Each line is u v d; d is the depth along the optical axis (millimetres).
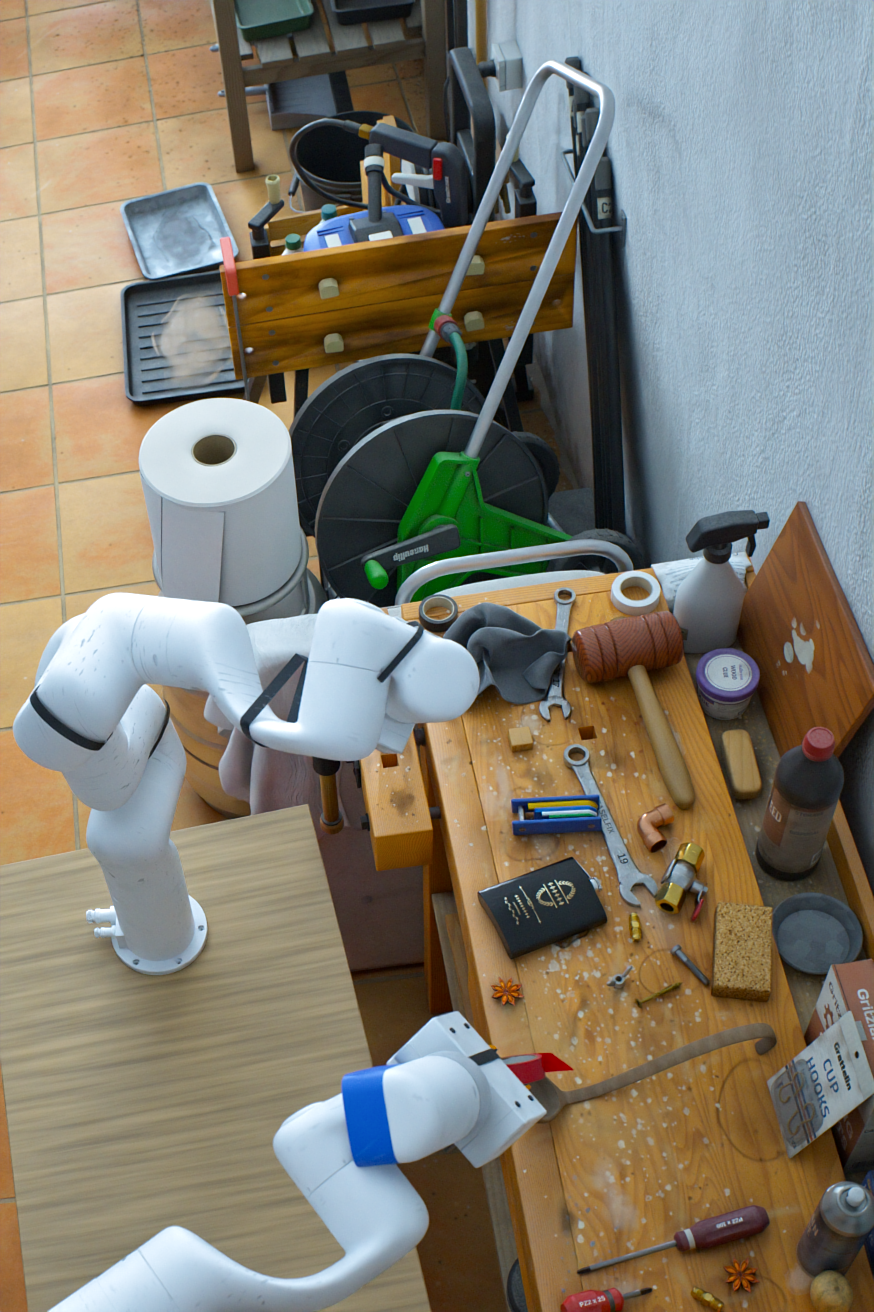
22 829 3289
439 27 4004
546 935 1979
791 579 2097
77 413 3928
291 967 2209
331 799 2359
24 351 4089
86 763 1915
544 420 3635
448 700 1521
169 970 2232
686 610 2181
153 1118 2126
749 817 2087
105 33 4838
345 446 2971
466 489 2694
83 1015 2229
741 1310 1708
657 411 2764
